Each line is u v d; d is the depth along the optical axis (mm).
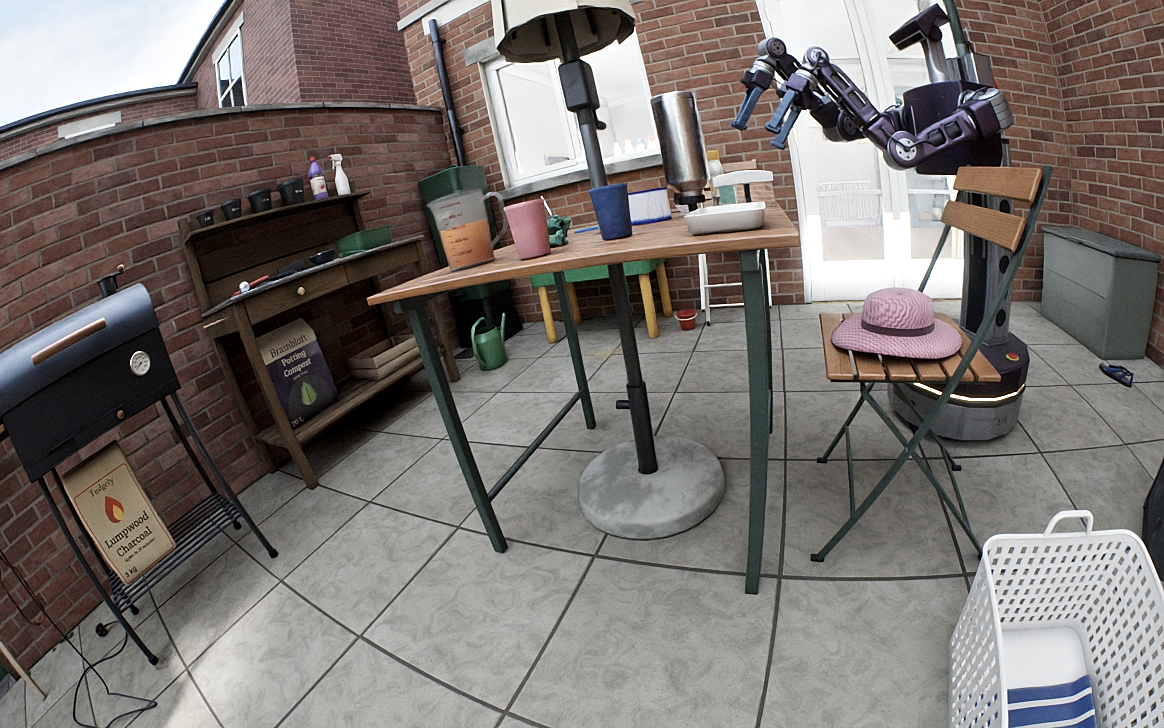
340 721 632
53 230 770
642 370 2058
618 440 1524
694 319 2435
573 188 2800
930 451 1001
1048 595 381
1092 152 932
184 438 1183
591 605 882
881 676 517
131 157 1055
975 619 406
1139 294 711
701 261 2408
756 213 524
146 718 500
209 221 1397
